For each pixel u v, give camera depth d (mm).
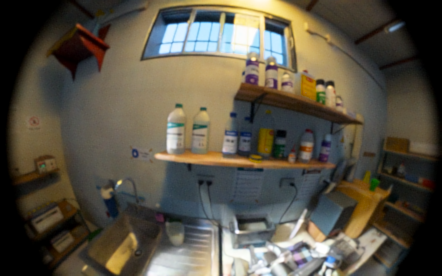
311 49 547
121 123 589
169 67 552
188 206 694
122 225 530
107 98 551
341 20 382
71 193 633
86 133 577
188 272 332
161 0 426
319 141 660
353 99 617
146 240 578
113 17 387
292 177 692
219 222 726
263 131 521
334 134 658
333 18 413
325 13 411
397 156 503
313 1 347
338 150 683
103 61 491
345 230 452
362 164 737
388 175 522
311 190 722
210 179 635
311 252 285
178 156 451
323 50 545
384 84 585
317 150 670
